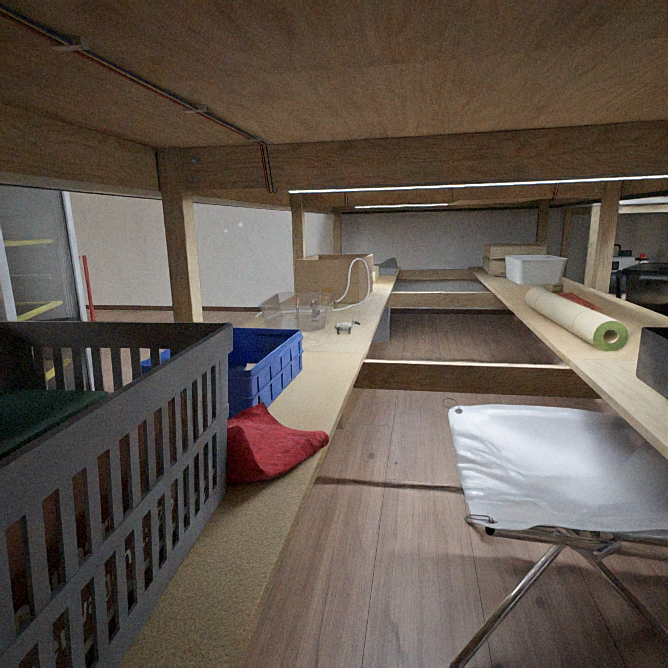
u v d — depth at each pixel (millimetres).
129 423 331
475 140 1013
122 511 339
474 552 985
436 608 847
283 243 3606
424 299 2294
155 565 397
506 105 784
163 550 417
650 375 889
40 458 248
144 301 3920
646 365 904
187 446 446
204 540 486
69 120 836
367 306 1822
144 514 368
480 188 1843
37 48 505
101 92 665
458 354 2435
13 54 523
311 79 616
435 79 630
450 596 873
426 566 947
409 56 541
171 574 430
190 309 1198
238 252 3684
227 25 449
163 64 553
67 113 786
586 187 2067
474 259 3387
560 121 929
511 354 2416
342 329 1365
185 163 1134
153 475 381
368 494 1197
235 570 443
